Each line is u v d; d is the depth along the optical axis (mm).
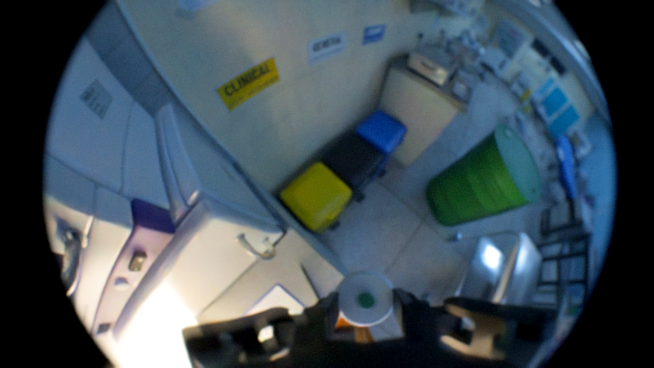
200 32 176
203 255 147
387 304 88
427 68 731
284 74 438
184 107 262
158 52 136
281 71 421
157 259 101
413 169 1518
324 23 371
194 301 196
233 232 175
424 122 1015
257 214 280
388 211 1351
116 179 53
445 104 790
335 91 710
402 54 903
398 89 975
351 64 634
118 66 78
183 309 174
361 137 993
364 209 1359
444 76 688
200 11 139
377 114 1067
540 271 726
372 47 632
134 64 106
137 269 62
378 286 98
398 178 1477
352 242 1248
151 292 87
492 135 661
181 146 157
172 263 106
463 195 914
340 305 94
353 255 1205
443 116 860
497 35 2060
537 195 480
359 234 1274
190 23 144
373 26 507
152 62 133
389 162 1545
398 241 1244
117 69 79
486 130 1836
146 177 94
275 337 56
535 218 1212
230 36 233
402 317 64
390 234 1270
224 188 212
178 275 121
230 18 197
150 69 141
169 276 107
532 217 1225
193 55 203
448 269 1111
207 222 127
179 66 194
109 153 51
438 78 728
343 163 903
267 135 585
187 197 130
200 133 344
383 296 93
